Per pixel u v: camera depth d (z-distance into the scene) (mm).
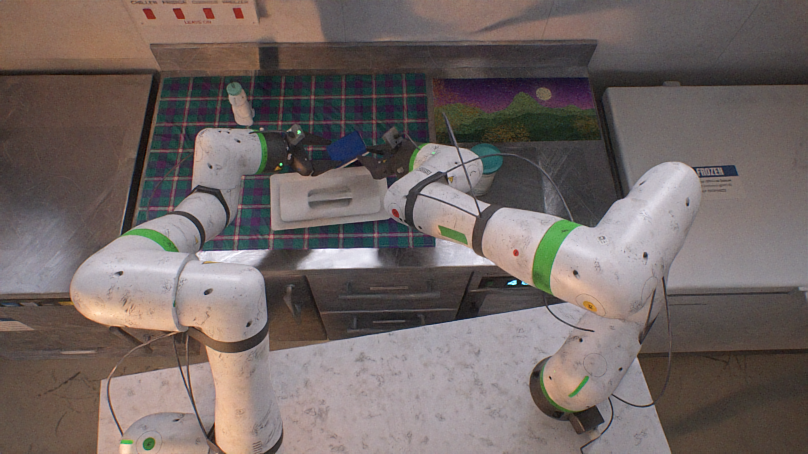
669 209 871
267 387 995
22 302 1512
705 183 1629
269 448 1044
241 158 1244
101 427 1313
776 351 2227
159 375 1367
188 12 1554
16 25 1621
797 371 2284
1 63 1756
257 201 1584
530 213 950
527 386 1374
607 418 1346
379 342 1413
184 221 1074
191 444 1066
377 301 1764
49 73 1802
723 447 2152
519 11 1634
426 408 1347
